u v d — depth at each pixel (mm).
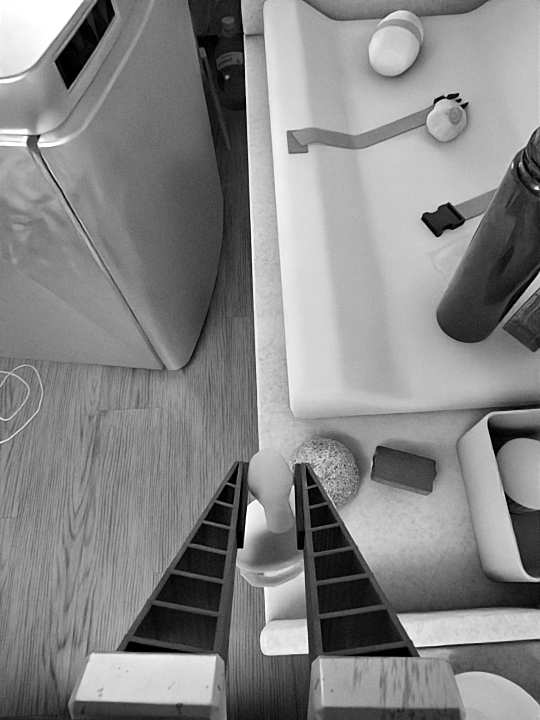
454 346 508
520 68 676
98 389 1486
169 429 1421
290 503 173
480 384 488
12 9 706
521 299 530
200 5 1938
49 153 722
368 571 121
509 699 440
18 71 638
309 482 163
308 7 738
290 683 1134
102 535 1296
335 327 473
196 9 1948
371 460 486
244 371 1496
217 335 1555
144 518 1312
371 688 90
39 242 931
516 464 430
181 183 1138
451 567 440
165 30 939
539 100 642
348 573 131
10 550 1286
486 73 700
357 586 120
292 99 623
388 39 658
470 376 492
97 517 1317
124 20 826
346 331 478
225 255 1695
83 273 1016
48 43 664
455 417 502
